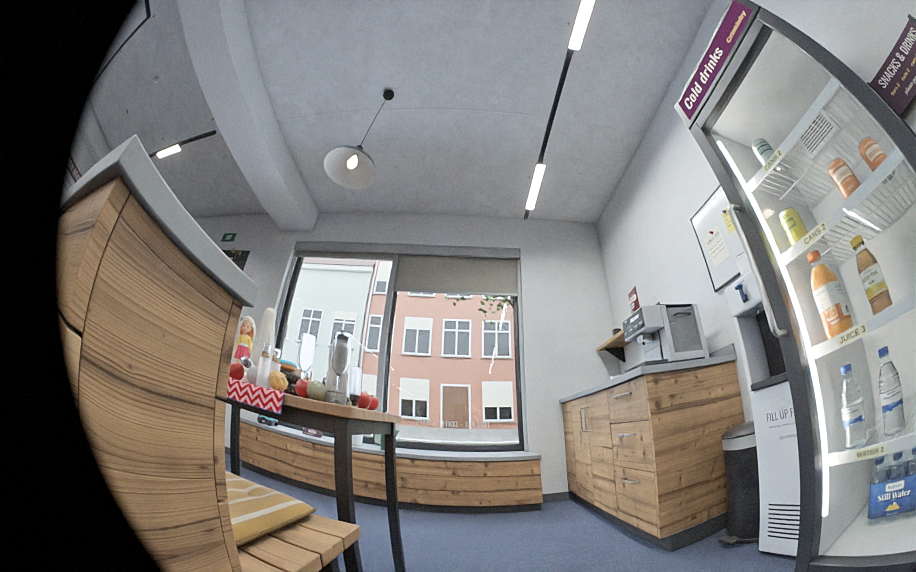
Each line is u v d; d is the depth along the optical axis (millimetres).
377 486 1634
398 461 1776
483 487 1817
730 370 1341
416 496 1672
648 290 2372
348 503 510
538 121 2292
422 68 1756
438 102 2037
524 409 2485
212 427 142
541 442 2316
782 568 401
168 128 1159
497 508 1779
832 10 518
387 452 976
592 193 3102
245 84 1206
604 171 2827
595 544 1107
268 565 137
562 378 2630
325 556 250
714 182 1608
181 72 825
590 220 3510
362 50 1513
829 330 504
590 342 2849
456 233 3144
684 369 1302
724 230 1522
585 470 1813
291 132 1934
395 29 1442
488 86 1970
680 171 1950
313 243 2751
